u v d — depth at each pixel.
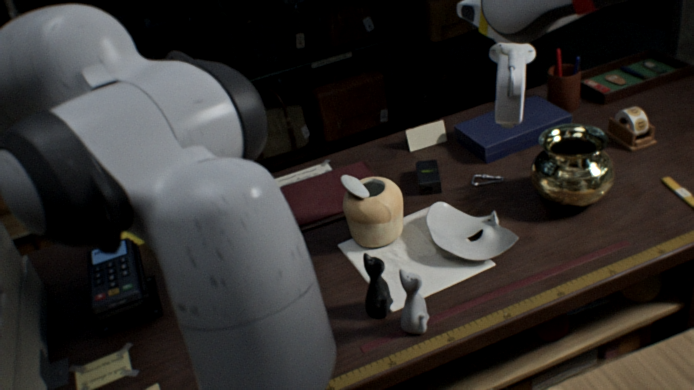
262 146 0.581
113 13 4.540
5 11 3.501
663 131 1.416
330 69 3.290
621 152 1.374
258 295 0.463
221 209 0.452
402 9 3.005
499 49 0.953
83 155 0.456
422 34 3.039
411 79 3.280
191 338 0.485
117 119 0.481
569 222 1.211
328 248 1.252
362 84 2.891
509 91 0.873
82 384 1.055
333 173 1.448
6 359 0.933
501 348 1.230
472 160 1.432
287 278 0.476
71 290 1.261
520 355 1.210
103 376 1.062
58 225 0.461
